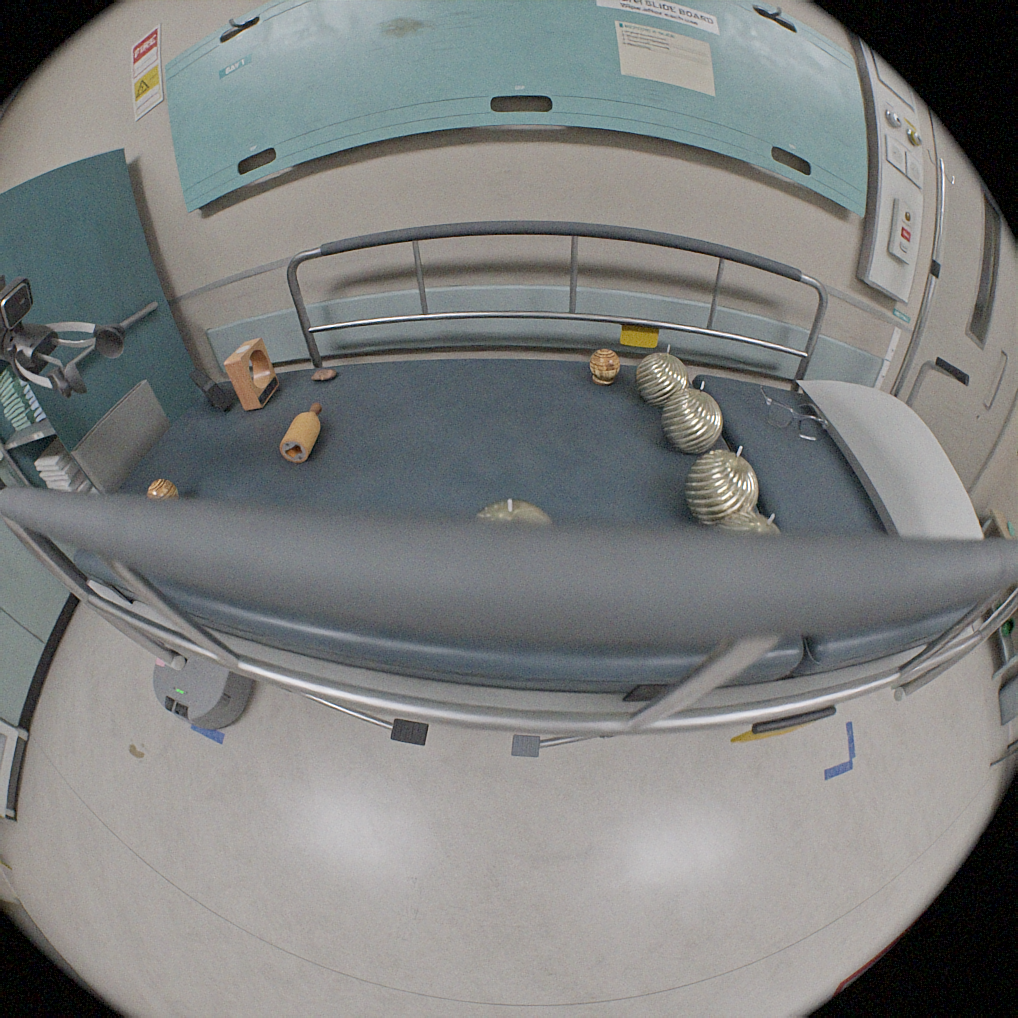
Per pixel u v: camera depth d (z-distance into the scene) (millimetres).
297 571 86
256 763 844
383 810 767
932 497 254
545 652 335
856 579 62
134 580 168
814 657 286
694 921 410
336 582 84
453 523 87
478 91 412
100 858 440
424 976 405
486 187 604
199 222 655
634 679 320
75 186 303
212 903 483
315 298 841
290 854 657
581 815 718
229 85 342
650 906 489
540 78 372
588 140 484
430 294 791
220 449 628
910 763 396
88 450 531
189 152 464
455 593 80
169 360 859
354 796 794
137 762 776
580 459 512
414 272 774
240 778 805
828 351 632
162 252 708
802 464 468
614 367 608
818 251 476
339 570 84
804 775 604
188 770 796
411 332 872
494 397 638
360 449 571
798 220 447
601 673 321
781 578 67
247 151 498
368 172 591
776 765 664
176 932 345
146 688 983
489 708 235
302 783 813
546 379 670
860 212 314
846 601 62
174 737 869
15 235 207
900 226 247
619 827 675
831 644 274
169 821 654
